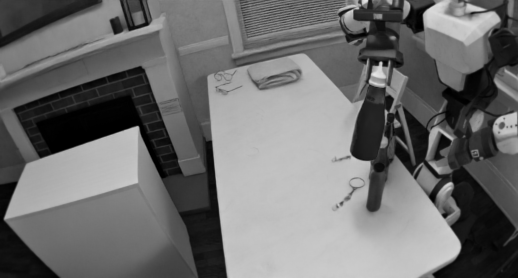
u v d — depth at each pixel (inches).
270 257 34.56
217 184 48.20
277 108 64.80
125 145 52.44
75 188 43.59
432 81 82.37
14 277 61.42
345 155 47.99
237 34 92.93
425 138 86.45
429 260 27.80
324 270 31.25
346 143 50.50
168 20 87.97
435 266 26.80
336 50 100.84
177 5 86.17
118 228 45.78
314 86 70.02
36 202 41.40
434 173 40.39
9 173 104.79
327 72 104.50
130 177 44.15
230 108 68.62
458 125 25.74
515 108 47.46
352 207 38.56
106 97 77.73
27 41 65.53
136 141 52.94
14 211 39.68
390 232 33.26
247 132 59.30
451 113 37.16
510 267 39.70
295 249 34.87
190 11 87.72
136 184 42.91
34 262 67.53
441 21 29.95
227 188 46.98
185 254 57.07
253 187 46.13
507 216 51.09
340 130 53.96
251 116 64.04
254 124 61.24
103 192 41.87
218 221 76.98
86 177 45.81
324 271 31.13
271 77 72.88
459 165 27.58
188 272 56.42
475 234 52.04
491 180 58.51
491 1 27.34
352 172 44.32
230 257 35.58
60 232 42.69
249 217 41.03
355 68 105.32
